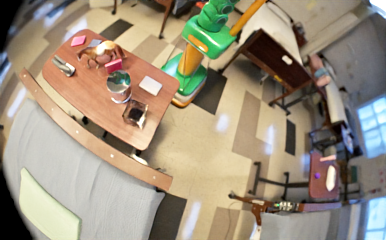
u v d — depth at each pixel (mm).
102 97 426
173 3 1165
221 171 1345
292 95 2730
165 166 1084
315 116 3081
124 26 1283
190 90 1214
